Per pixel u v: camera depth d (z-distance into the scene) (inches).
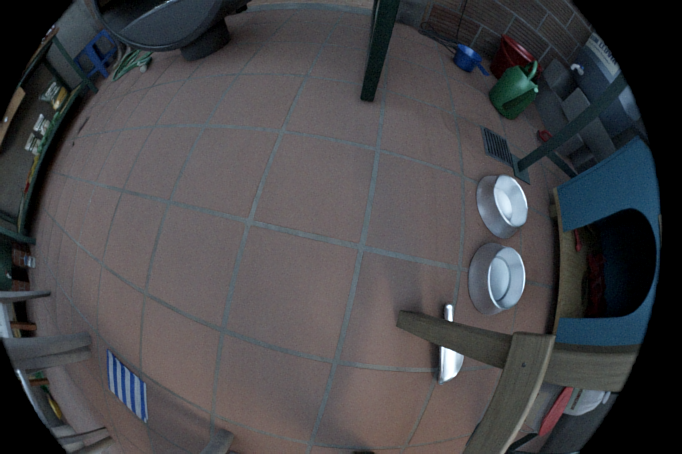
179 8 11.88
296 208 18.47
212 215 18.27
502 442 3.02
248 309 16.44
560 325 12.33
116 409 11.61
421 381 14.95
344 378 15.18
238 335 15.95
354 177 19.22
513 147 21.25
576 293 13.52
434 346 15.75
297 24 27.00
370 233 18.05
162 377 14.28
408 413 14.12
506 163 20.27
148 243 17.54
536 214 18.90
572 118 14.24
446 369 15.01
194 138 20.37
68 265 16.24
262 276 17.10
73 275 16.03
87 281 16.03
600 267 12.11
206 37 21.15
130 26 11.33
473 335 8.74
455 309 16.51
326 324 16.29
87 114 24.53
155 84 23.85
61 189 19.50
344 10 29.51
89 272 16.35
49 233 17.21
